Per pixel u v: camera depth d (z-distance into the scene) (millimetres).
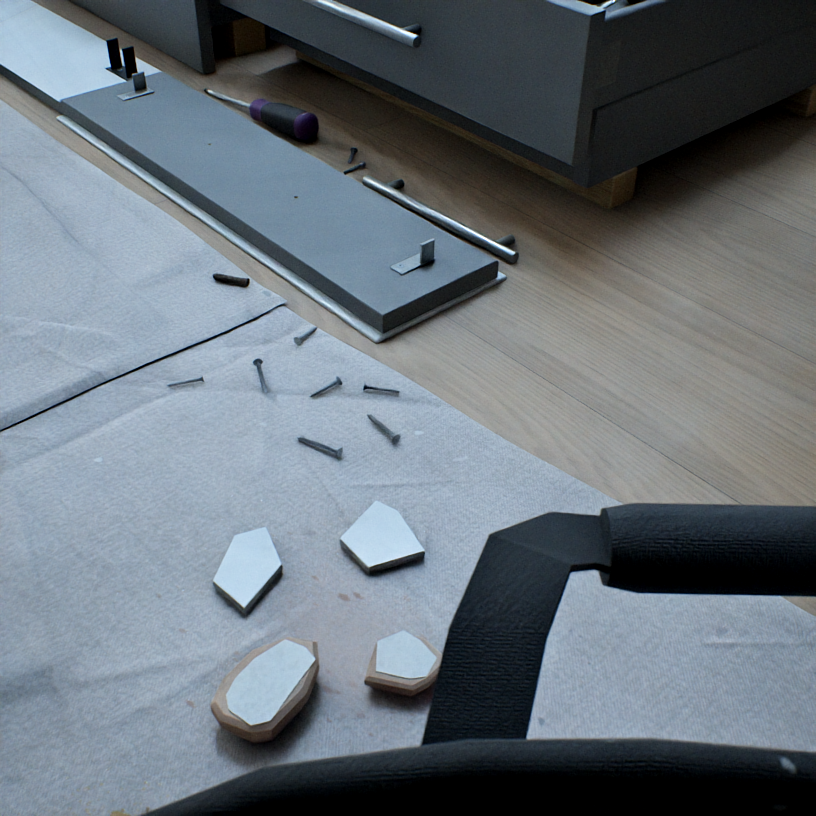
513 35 930
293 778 261
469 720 282
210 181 1047
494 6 933
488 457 757
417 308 887
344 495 726
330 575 668
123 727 578
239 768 559
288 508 715
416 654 599
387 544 677
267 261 965
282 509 714
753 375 843
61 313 885
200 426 782
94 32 1450
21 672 598
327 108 1253
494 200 1073
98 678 604
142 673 607
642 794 257
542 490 729
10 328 861
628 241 1010
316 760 267
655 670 611
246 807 261
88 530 695
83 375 816
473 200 1073
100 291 905
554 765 256
